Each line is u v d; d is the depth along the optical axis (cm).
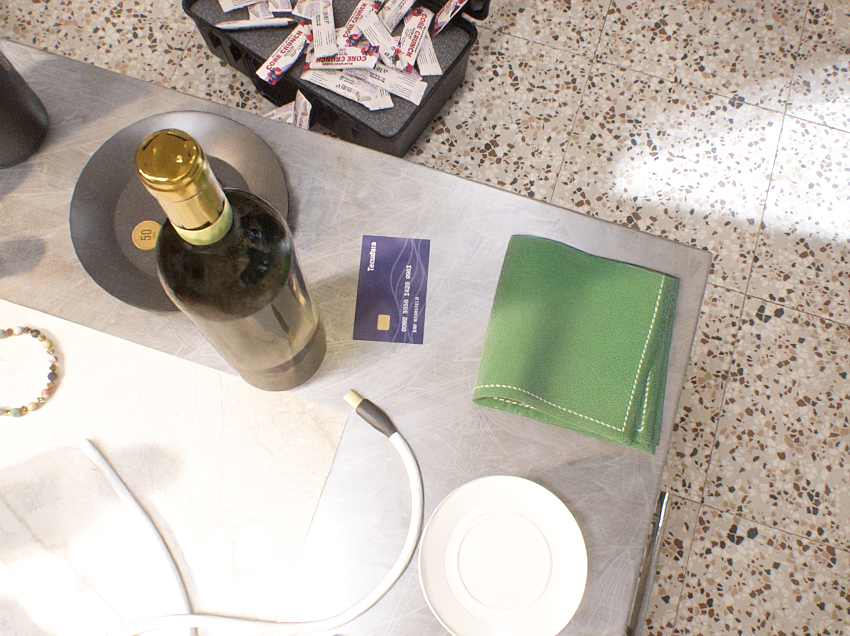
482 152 164.9
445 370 63.3
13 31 171.0
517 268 64.2
